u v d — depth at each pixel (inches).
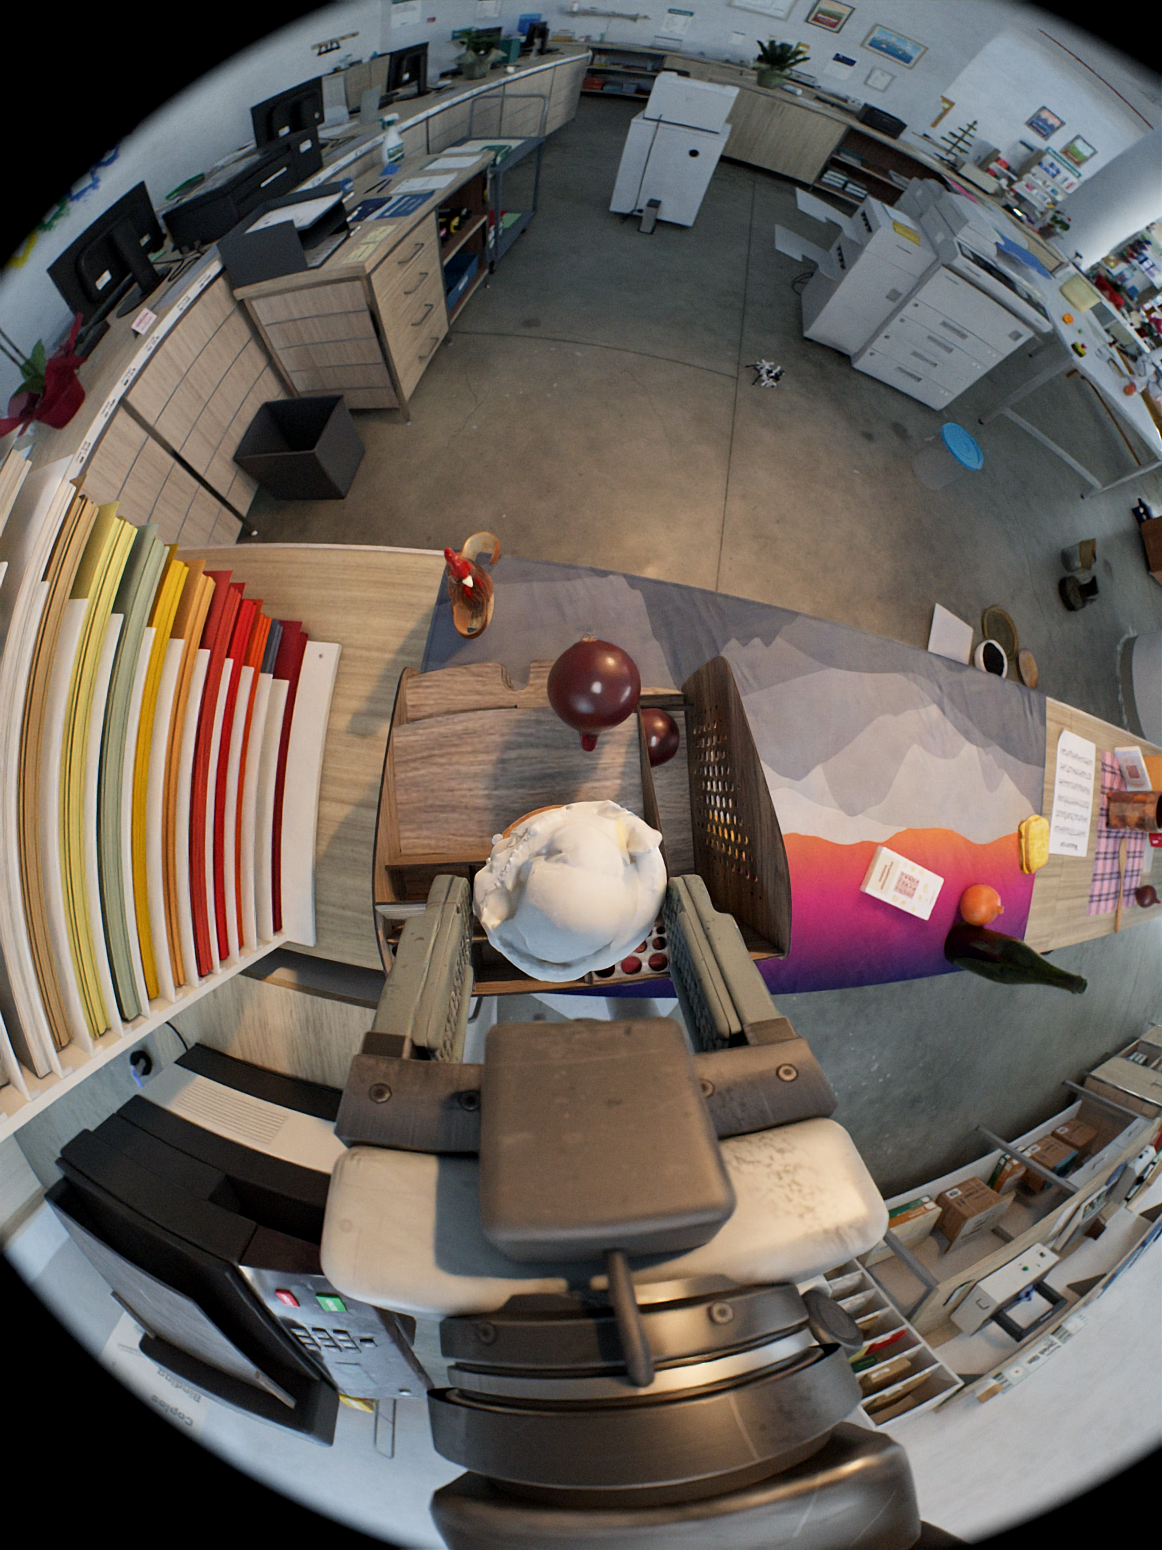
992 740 32.69
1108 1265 32.70
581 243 60.88
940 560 76.93
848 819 28.86
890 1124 71.45
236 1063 16.50
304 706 20.54
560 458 59.72
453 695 16.65
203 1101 12.16
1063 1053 87.98
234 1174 9.24
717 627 27.03
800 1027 66.43
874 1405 18.59
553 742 16.05
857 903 28.92
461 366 55.53
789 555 68.29
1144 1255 29.06
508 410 57.70
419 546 54.56
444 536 55.47
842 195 79.19
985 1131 76.03
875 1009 70.15
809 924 27.98
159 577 8.78
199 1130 10.22
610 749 16.55
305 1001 19.10
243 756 16.47
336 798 21.36
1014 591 82.83
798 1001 66.40
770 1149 2.54
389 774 14.04
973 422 84.65
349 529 51.73
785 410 69.87
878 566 72.73
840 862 28.64
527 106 34.82
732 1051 3.40
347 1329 6.17
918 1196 63.88
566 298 60.08
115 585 6.87
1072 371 105.70
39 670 4.51
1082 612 91.16
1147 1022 106.88
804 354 72.17
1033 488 89.24
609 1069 2.32
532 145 32.53
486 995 12.56
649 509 62.89
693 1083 2.30
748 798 17.62
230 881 14.86
